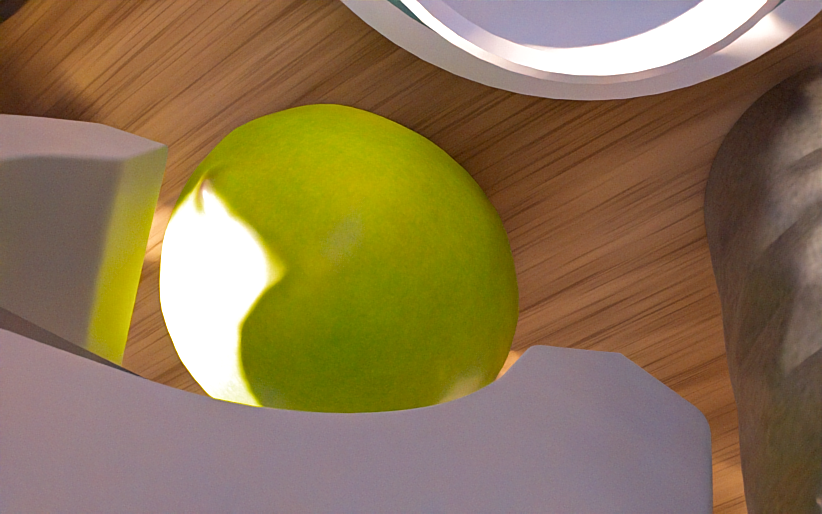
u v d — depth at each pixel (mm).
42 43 206
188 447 64
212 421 68
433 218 166
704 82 192
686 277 222
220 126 214
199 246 170
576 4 141
